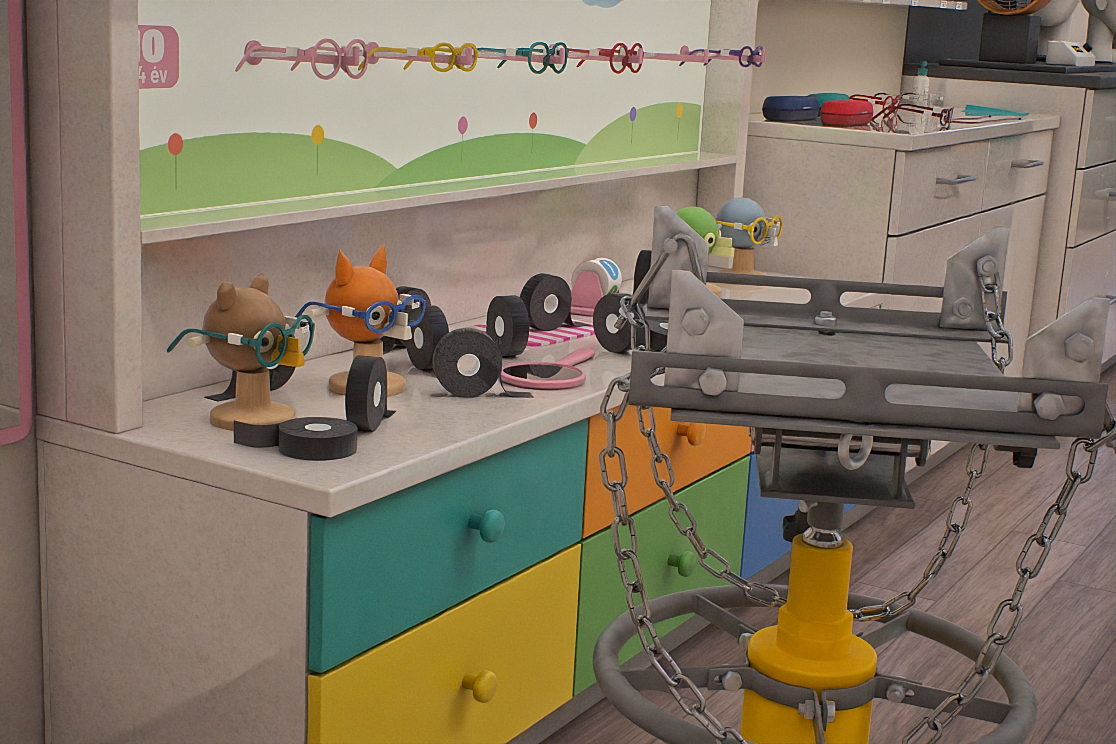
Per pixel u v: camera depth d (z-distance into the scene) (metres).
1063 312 3.888
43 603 1.808
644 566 2.218
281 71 1.940
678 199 2.944
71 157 1.656
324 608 1.584
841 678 1.163
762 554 2.604
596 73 2.604
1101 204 4.040
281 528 1.589
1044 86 3.815
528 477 1.895
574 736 2.186
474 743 1.888
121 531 1.716
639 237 2.834
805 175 3.001
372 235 2.154
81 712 1.806
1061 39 4.315
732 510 2.462
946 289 1.297
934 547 3.055
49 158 1.674
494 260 2.431
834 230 2.989
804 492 1.112
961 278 1.294
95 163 1.638
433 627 1.766
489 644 1.880
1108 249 4.207
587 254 2.680
